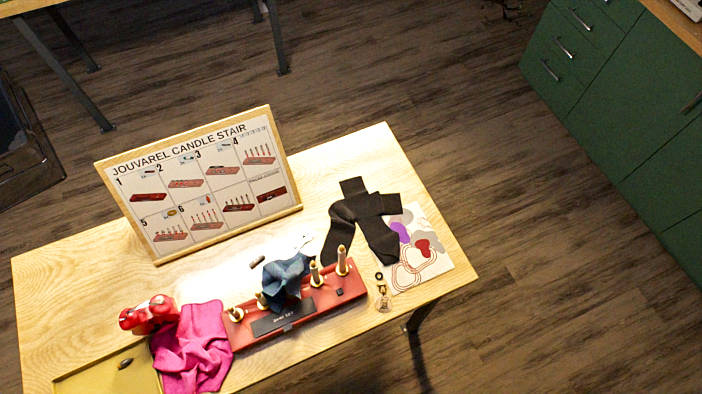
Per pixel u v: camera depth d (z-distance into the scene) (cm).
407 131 249.1
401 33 285.6
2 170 206.3
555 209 226.7
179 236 120.9
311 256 119.0
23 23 180.6
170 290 119.1
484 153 242.7
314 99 259.5
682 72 170.7
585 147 241.9
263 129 115.6
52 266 122.0
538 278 209.5
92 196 228.5
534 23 290.7
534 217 224.5
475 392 186.1
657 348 195.0
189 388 104.3
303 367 190.3
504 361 192.0
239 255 123.9
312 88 263.4
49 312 116.2
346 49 278.6
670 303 204.4
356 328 114.7
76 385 107.7
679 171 187.4
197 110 255.3
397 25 289.0
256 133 115.4
